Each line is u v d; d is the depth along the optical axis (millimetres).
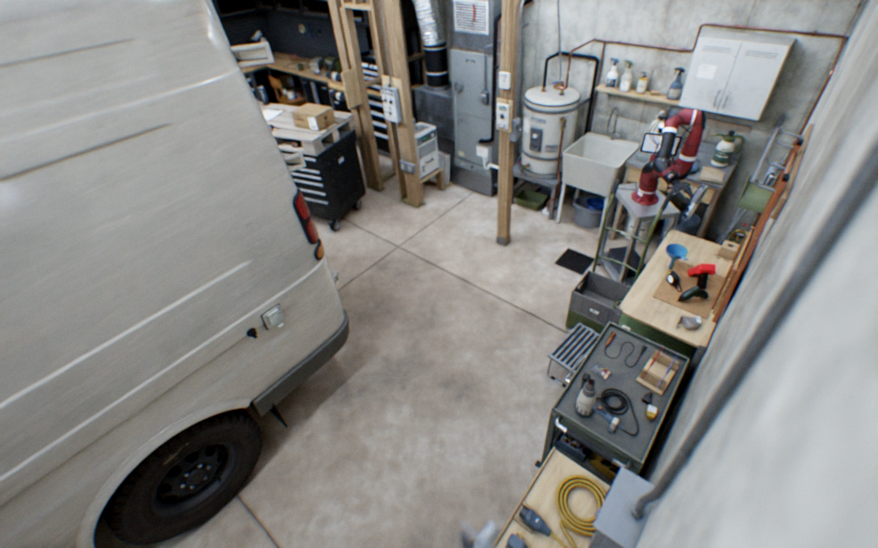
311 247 2329
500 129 3604
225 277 1970
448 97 4700
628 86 3900
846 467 272
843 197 531
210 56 1669
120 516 2012
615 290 3337
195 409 2088
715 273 2618
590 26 3944
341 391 3132
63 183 1433
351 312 3747
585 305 3228
